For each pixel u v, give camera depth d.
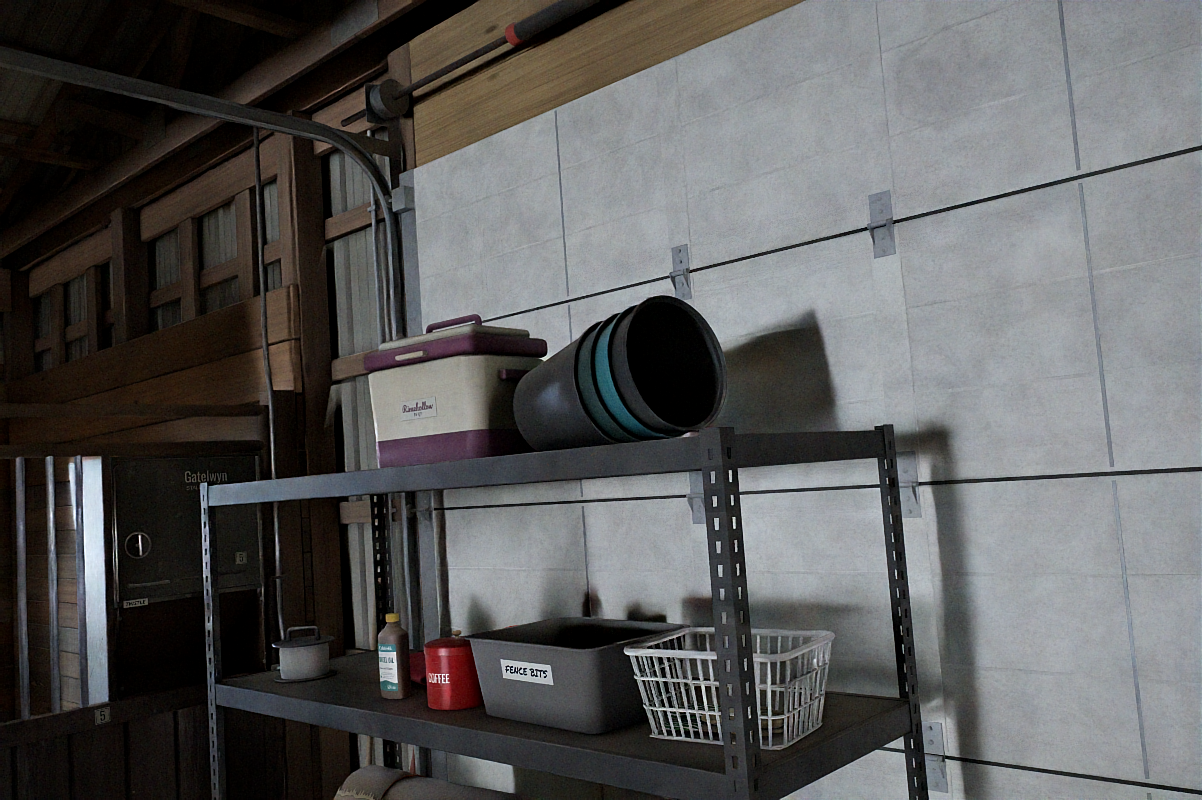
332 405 4.281
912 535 2.300
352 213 4.209
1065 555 2.076
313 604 4.119
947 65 2.261
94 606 3.695
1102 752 2.023
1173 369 1.945
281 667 2.789
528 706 2.070
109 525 3.572
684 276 2.737
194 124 4.525
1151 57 1.978
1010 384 2.155
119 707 3.522
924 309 2.290
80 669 3.461
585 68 3.107
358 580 4.211
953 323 2.244
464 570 3.380
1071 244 2.076
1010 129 2.164
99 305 5.973
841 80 2.442
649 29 2.933
